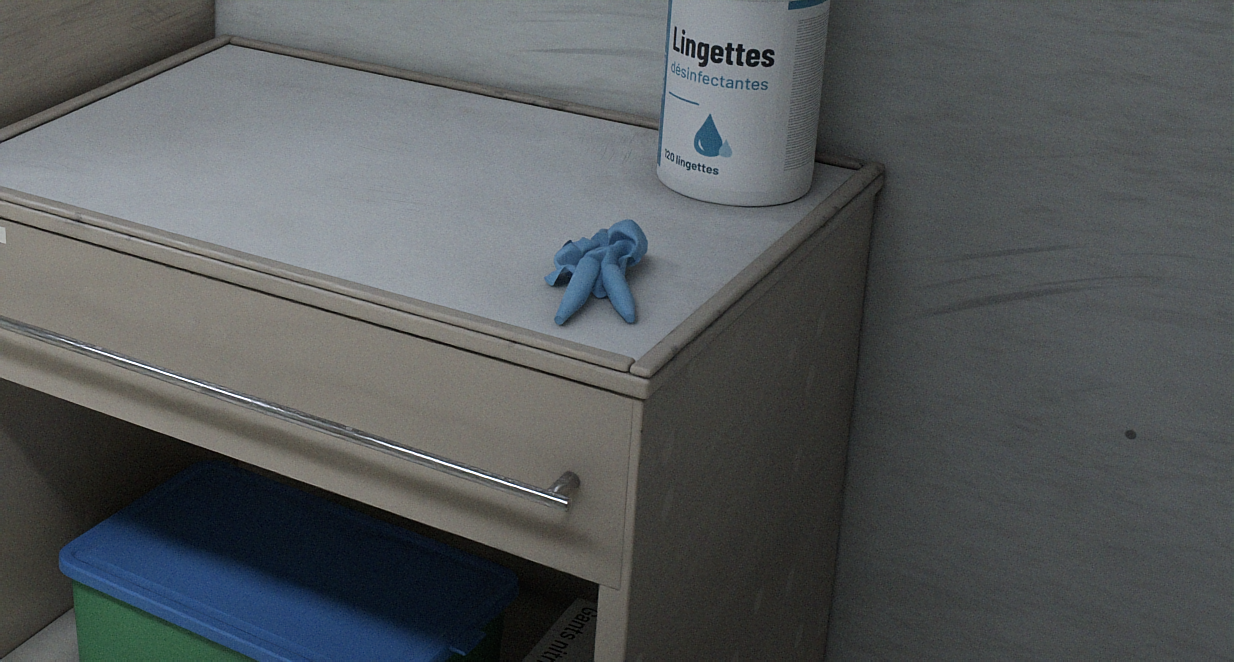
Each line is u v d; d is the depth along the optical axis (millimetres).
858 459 1535
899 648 1554
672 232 1358
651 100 1564
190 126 1578
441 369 1250
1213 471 1379
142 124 1585
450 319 1232
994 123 1409
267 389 1340
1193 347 1366
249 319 1334
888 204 1470
